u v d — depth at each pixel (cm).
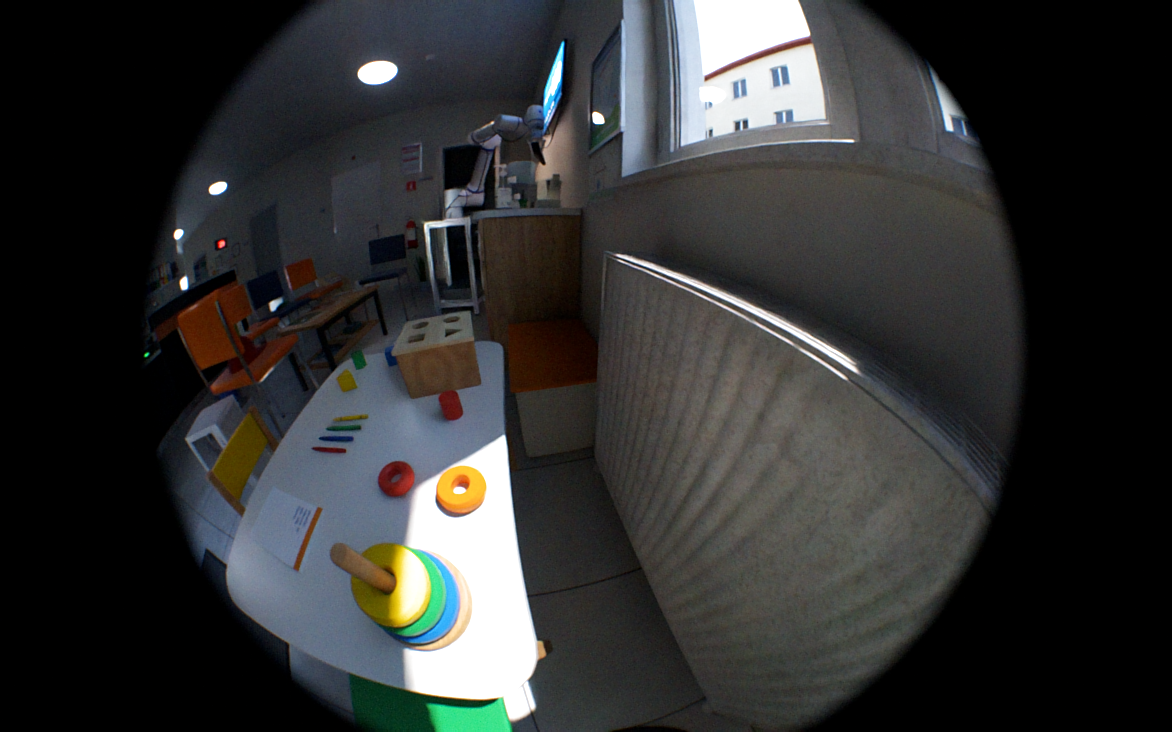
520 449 93.7
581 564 55.4
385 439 32.6
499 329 114.6
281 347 61.7
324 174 199.6
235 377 36.6
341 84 85.9
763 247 27.2
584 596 46.8
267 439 31.4
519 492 76.4
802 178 18.6
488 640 12.0
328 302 127.8
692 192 38.1
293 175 169.1
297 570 8.9
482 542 21.7
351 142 195.9
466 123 249.4
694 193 37.7
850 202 14.0
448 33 86.7
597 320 99.6
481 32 98.1
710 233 36.4
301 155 160.1
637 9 32.2
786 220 22.7
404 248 215.2
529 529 64.6
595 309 100.5
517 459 89.1
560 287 113.8
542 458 90.4
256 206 147.9
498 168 230.1
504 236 96.7
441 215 302.9
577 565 55.1
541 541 61.4
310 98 72.9
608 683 24.1
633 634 36.5
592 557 57.5
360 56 64.1
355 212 252.1
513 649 11.7
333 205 230.7
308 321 94.5
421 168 261.3
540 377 76.2
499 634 12.8
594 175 82.1
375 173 237.9
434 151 255.6
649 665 27.9
